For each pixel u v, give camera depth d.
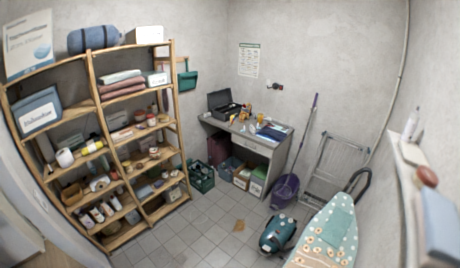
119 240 1.256
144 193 1.393
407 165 0.380
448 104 0.269
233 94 2.240
